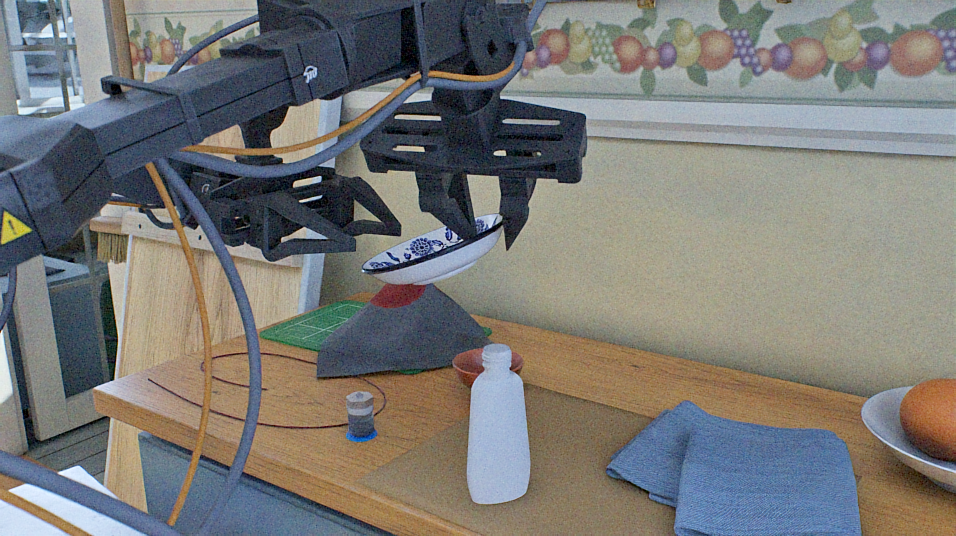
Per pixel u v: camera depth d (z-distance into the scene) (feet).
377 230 2.399
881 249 2.940
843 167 2.950
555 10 3.449
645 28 3.247
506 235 2.036
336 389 3.146
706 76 3.153
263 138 2.424
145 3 4.965
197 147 1.299
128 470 4.891
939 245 2.834
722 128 3.108
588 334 3.712
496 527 2.249
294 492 2.622
